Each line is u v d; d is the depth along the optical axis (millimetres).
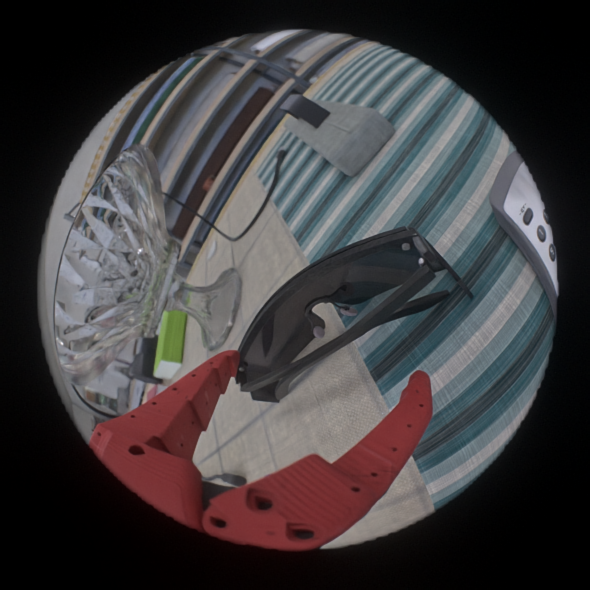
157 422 58
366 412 117
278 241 260
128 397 3073
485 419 67
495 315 80
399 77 176
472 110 97
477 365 80
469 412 75
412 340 111
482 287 89
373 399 117
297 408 158
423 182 131
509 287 77
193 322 442
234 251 369
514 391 60
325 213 206
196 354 372
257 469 167
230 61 1259
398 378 110
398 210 142
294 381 170
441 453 76
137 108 1143
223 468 207
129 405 2692
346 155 169
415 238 83
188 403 70
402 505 73
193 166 1859
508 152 76
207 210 1717
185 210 1830
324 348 119
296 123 268
